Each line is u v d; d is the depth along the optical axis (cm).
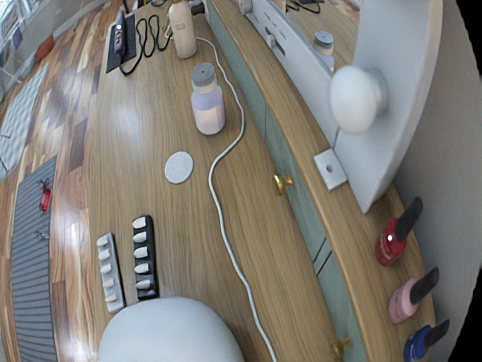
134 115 53.2
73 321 102.6
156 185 43.6
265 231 37.2
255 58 39.4
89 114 180.3
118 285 34.4
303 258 34.3
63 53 266.3
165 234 39.0
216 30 59.7
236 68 50.4
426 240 21.6
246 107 49.5
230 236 37.5
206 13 63.8
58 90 216.0
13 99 263.8
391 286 19.9
